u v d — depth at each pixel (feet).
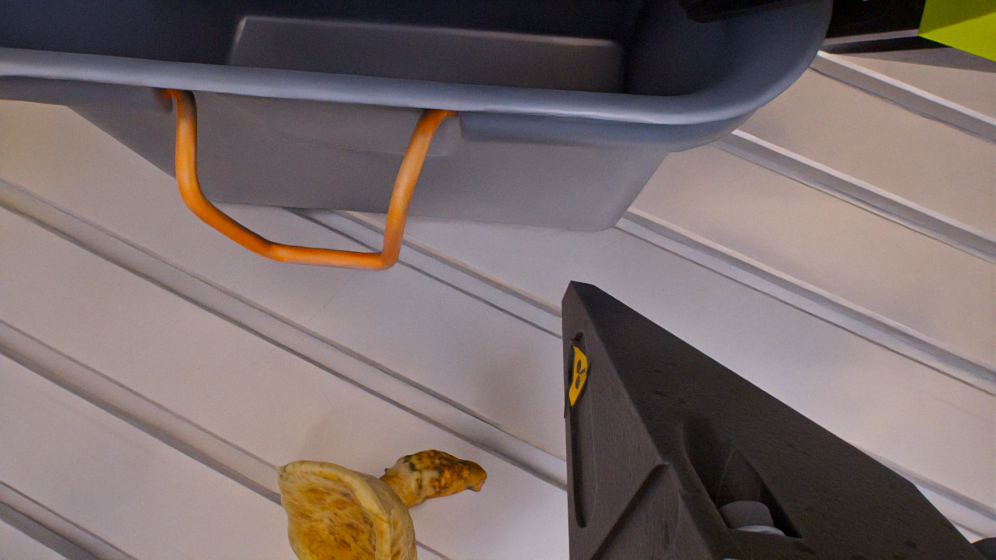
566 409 0.357
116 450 0.863
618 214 0.836
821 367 0.870
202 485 0.850
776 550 0.210
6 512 0.860
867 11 0.470
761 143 0.954
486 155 0.688
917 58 0.490
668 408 0.279
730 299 0.895
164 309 0.908
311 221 0.936
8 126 0.983
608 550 0.279
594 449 0.308
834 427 0.851
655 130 0.500
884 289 0.894
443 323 0.895
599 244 0.918
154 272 0.963
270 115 0.619
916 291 0.893
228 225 0.547
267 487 0.885
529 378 0.875
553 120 0.502
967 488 0.829
